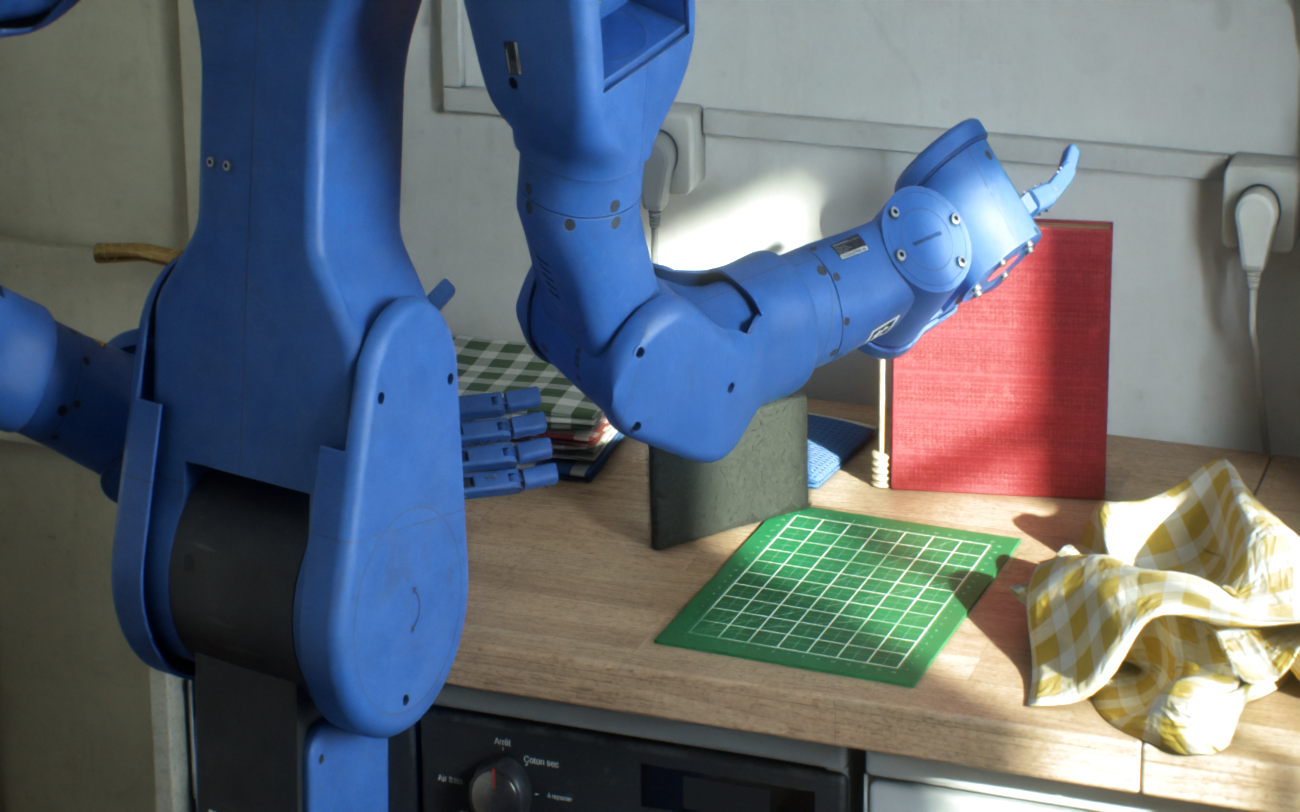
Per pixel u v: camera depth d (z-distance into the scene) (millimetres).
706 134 3018
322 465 2146
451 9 3062
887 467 2794
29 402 2282
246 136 2164
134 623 2251
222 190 2182
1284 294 2857
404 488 2178
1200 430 2917
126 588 2243
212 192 2187
